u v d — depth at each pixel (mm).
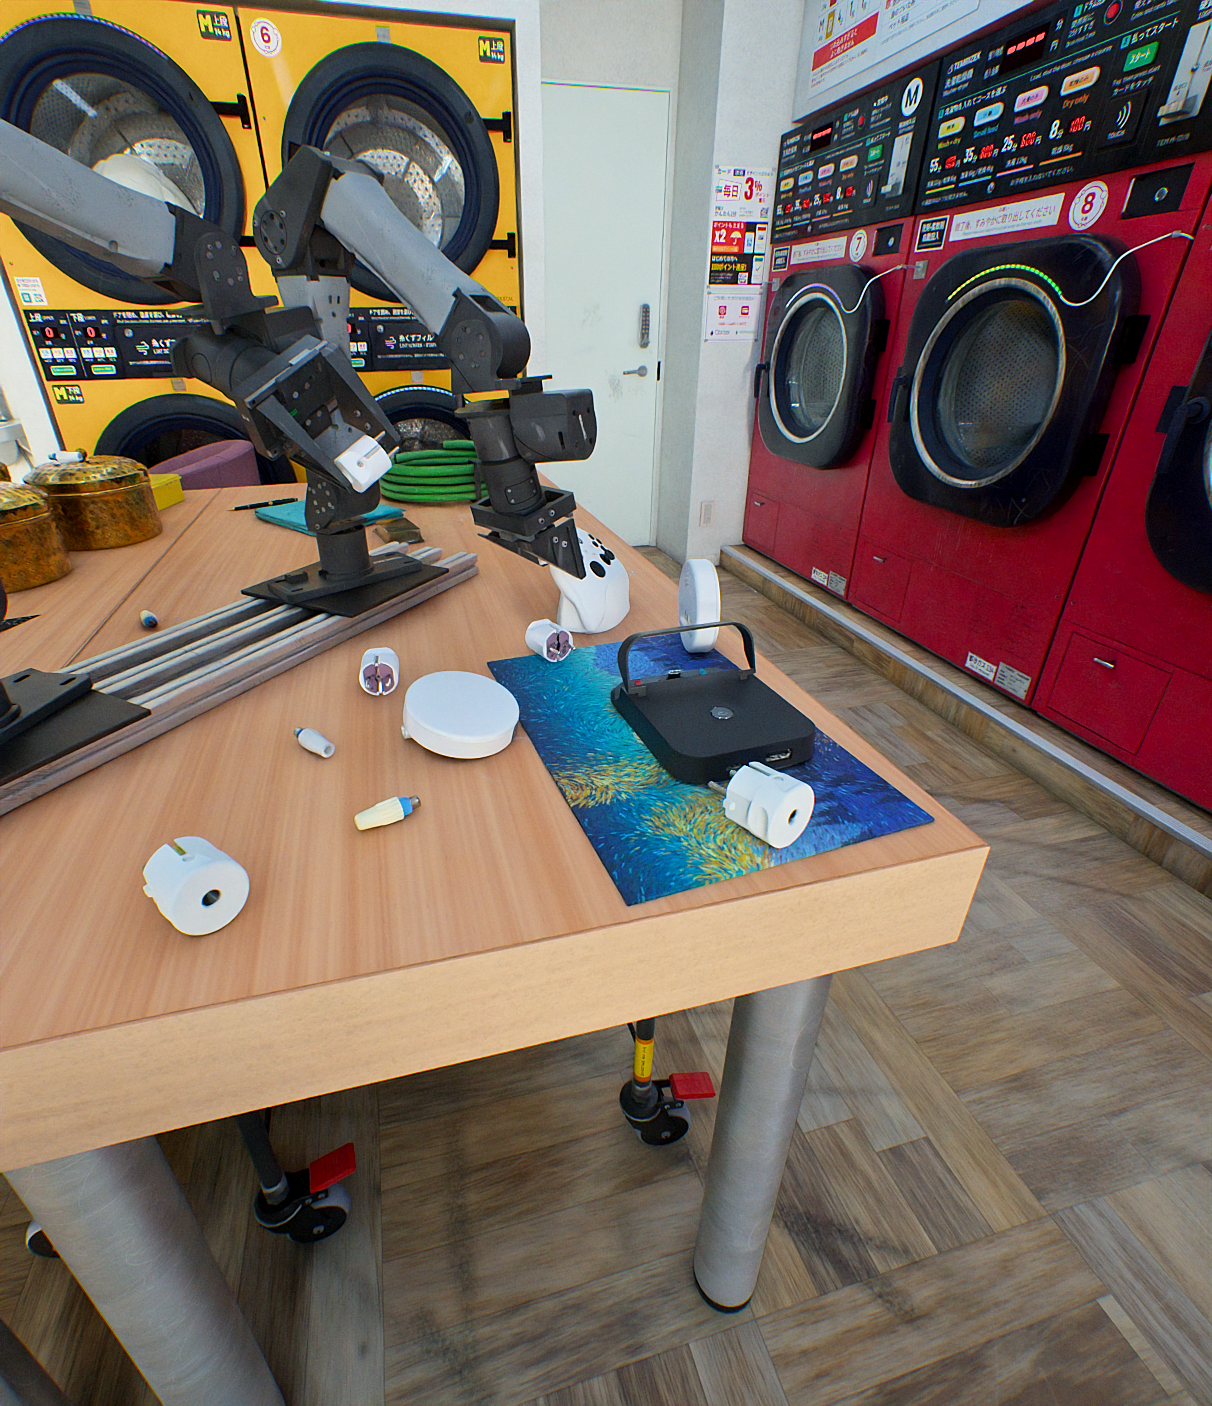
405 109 2766
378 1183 1015
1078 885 1545
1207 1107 1108
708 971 473
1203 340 1481
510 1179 1020
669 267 3285
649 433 3631
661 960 455
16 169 488
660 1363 837
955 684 2194
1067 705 1895
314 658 778
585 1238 952
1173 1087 1136
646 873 466
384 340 2537
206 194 2204
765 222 2921
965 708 2110
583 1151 1054
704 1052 1199
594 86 2905
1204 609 1541
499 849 494
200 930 416
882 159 2275
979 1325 869
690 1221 970
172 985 391
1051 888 1538
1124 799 1658
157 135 2660
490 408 685
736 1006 657
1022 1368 834
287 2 2104
